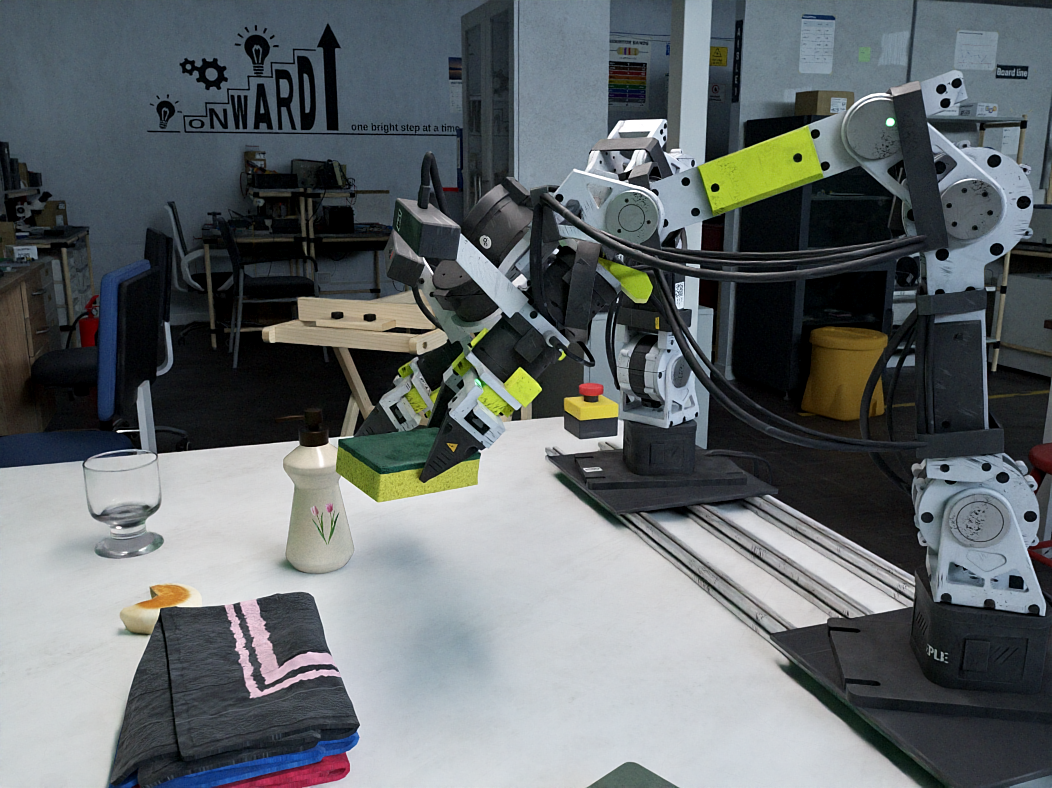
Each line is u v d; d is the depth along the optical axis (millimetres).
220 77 6815
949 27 5258
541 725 732
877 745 707
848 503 3359
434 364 968
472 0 7260
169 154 6822
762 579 991
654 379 1167
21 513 1175
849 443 669
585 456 1290
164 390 5025
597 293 765
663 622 897
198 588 967
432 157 735
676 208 715
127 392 2302
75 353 3760
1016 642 701
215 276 6397
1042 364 5335
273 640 762
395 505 1205
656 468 1211
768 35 4917
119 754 654
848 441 666
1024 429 4313
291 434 4207
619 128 1118
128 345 2272
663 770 677
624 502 1142
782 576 981
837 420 4459
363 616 908
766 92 4988
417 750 700
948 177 646
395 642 859
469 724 733
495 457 1405
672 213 716
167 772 620
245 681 707
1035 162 5662
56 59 6462
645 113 7921
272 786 648
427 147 7403
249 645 760
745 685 789
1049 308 5263
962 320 670
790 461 3837
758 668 815
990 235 647
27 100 6462
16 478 1306
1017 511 687
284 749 641
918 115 638
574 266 750
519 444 1471
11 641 859
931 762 645
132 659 828
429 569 1014
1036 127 5606
